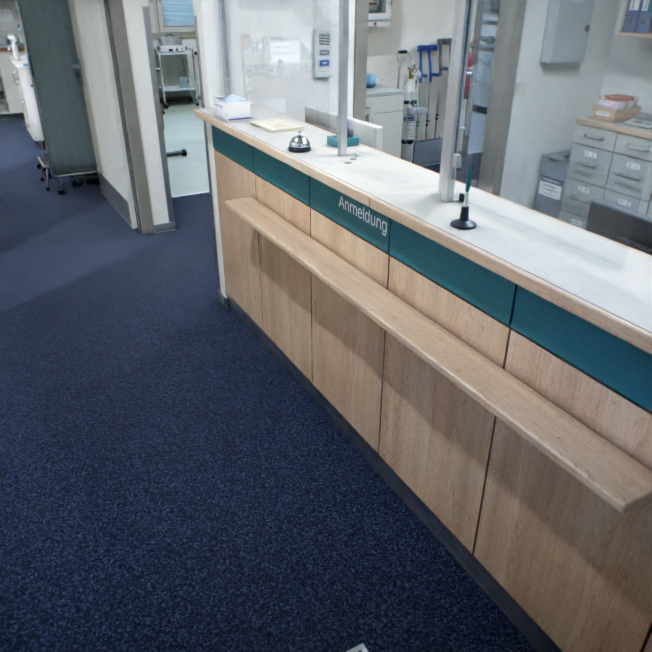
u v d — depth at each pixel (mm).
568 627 1592
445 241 1542
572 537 1503
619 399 1285
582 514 1455
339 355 2413
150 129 4320
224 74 3006
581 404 1380
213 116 2863
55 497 2271
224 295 3573
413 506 2194
